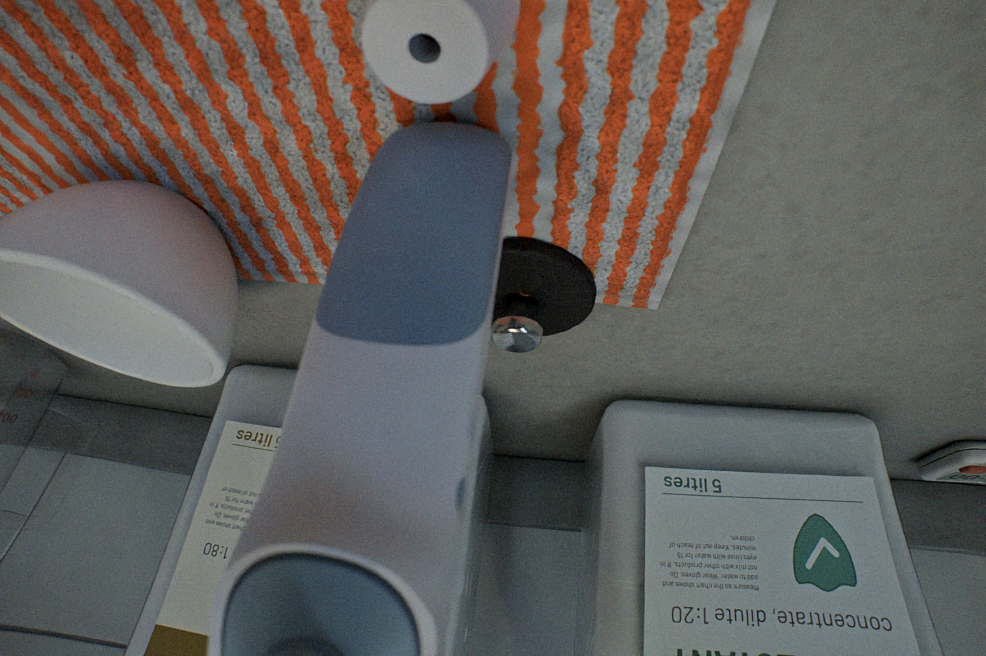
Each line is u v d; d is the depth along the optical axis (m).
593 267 0.197
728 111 0.130
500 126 0.145
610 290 0.209
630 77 0.126
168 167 0.172
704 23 0.110
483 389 0.321
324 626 0.068
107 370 0.394
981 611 0.360
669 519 0.254
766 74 0.122
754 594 0.230
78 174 0.179
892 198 0.150
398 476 0.083
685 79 0.124
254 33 0.124
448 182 0.115
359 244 0.107
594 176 0.158
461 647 0.261
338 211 0.185
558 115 0.140
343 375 0.092
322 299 0.104
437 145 0.123
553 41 0.120
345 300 0.100
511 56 0.125
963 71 0.113
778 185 0.154
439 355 0.095
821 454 0.271
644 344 0.251
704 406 0.296
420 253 0.104
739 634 0.221
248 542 0.075
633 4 0.109
